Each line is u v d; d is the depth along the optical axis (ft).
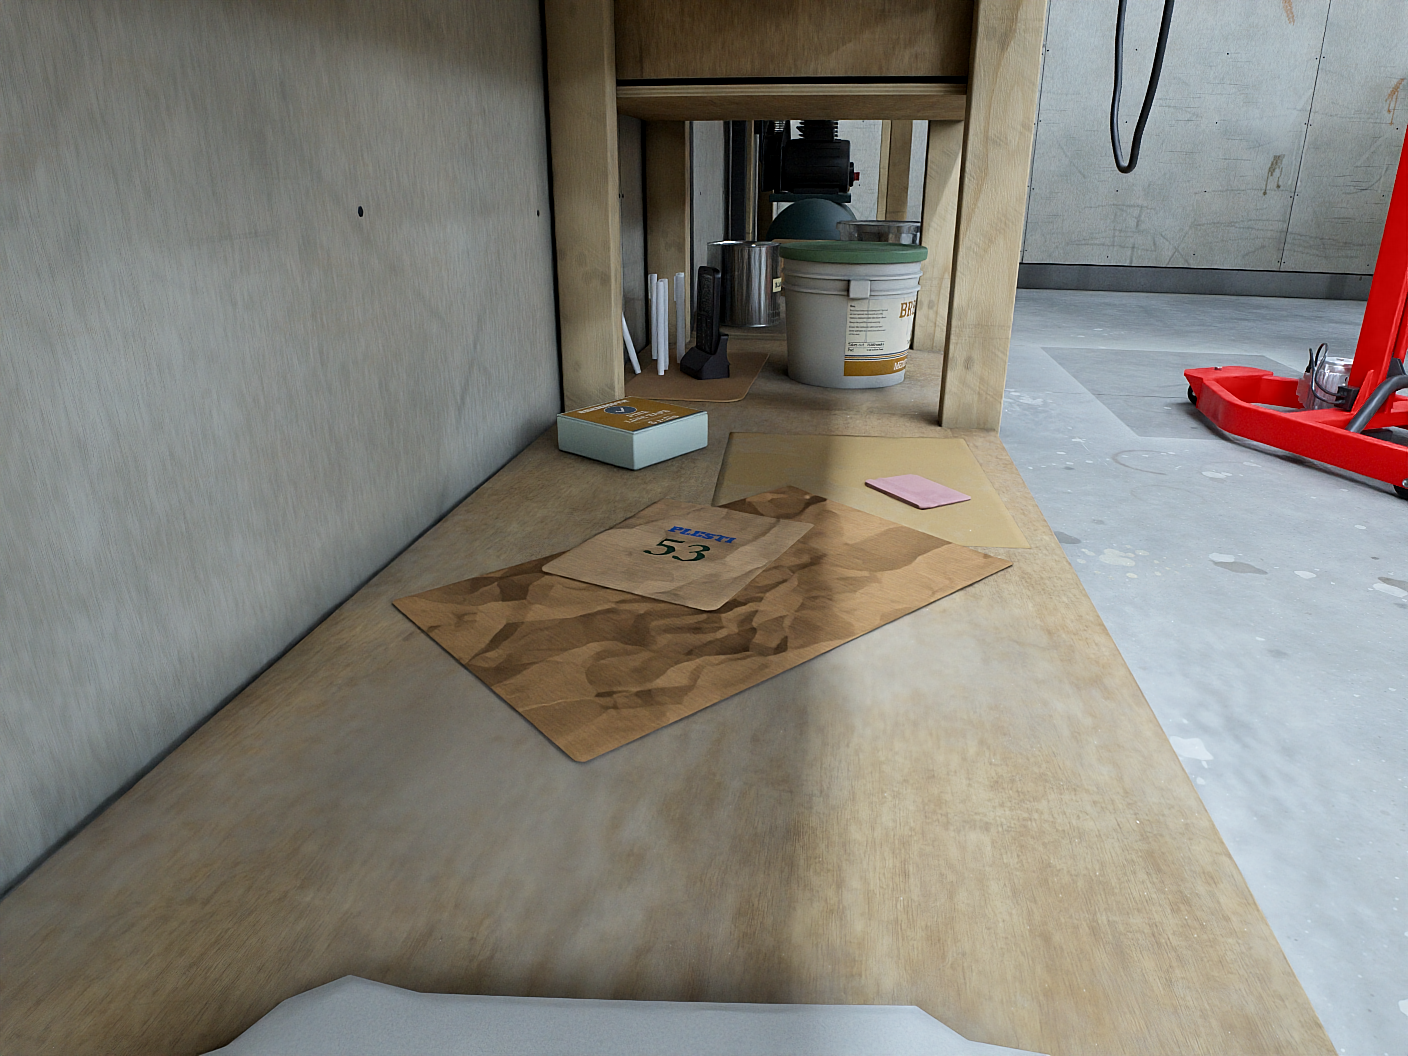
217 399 1.670
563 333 3.656
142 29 1.416
